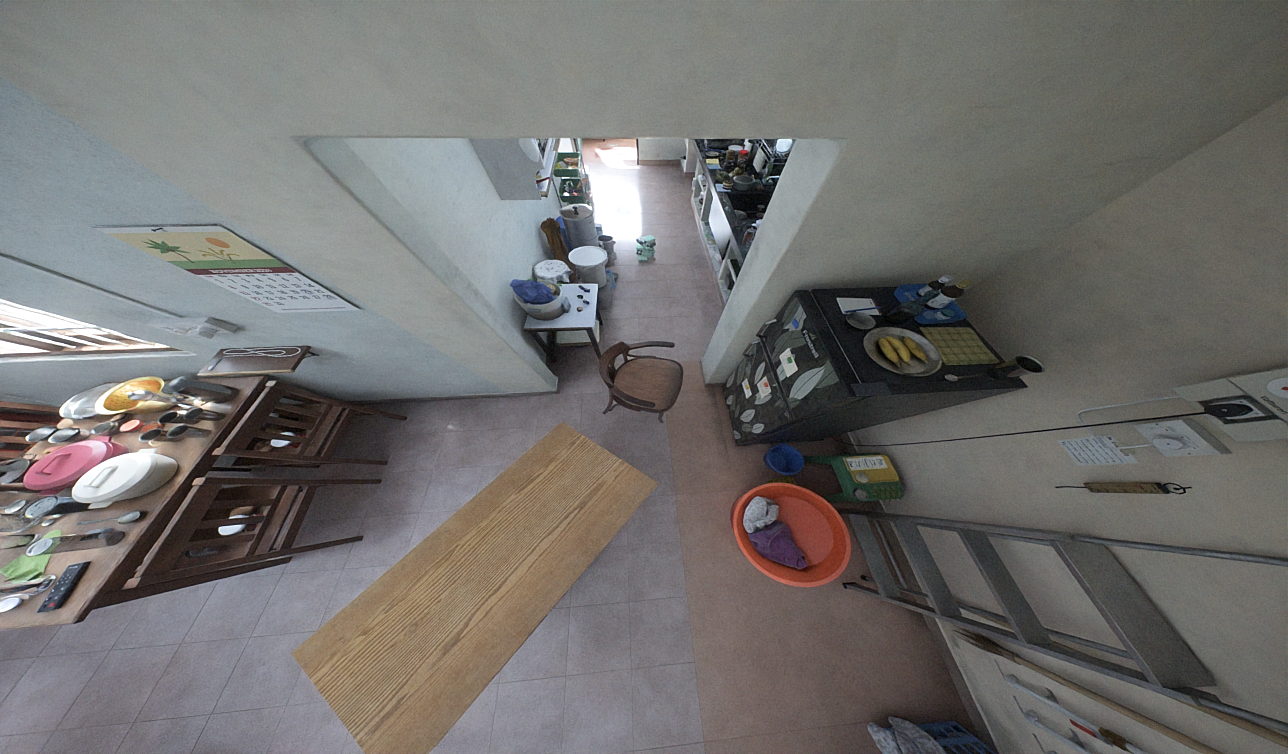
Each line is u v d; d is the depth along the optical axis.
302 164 0.659
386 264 0.955
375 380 1.872
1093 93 0.629
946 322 1.049
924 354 0.949
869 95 0.606
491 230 1.688
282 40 0.482
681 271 3.278
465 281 1.188
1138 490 0.869
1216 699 0.752
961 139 0.701
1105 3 0.503
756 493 1.746
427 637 0.893
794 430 1.516
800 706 1.448
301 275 0.964
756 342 1.507
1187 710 0.841
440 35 0.488
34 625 1.042
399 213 0.873
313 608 1.606
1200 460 0.793
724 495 1.982
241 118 0.574
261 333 1.285
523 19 0.477
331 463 1.862
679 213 3.952
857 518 1.689
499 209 1.812
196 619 1.569
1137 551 0.908
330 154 0.682
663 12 0.480
